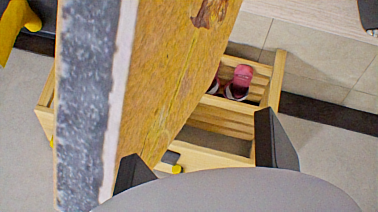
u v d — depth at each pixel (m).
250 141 1.987
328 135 2.016
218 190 0.088
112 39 0.135
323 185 0.091
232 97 1.899
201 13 0.192
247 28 1.768
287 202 0.085
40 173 1.883
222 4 0.225
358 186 1.929
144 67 0.151
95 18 0.133
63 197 0.182
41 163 1.900
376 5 0.309
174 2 0.155
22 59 2.089
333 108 2.059
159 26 0.150
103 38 0.136
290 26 1.696
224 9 0.233
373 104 1.998
